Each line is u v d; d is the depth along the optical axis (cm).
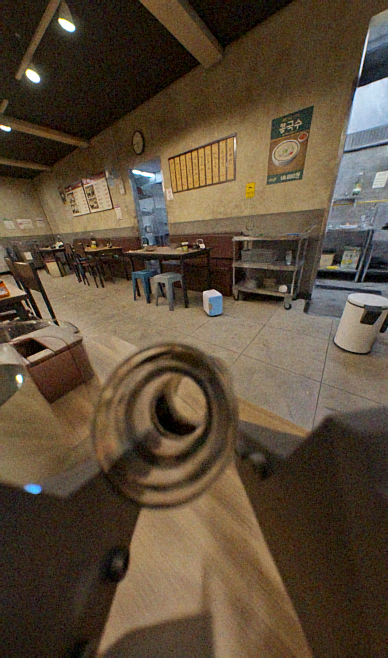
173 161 291.4
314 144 193.0
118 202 407.0
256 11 171.4
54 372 31.6
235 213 268.2
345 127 176.0
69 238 620.3
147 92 263.2
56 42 187.3
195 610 14.1
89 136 370.4
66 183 499.7
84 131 351.4
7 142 372.2
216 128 239.9
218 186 267.4
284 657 12.3
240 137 228.5
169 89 254.7
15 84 234.6
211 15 172.4
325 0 155.2
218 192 270.7
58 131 343.5
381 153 284.5
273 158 217.3
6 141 368.1
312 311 222.4
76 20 169.2
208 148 253.7
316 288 297.1
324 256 335.7
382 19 147.9
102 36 184.5
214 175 263.1
